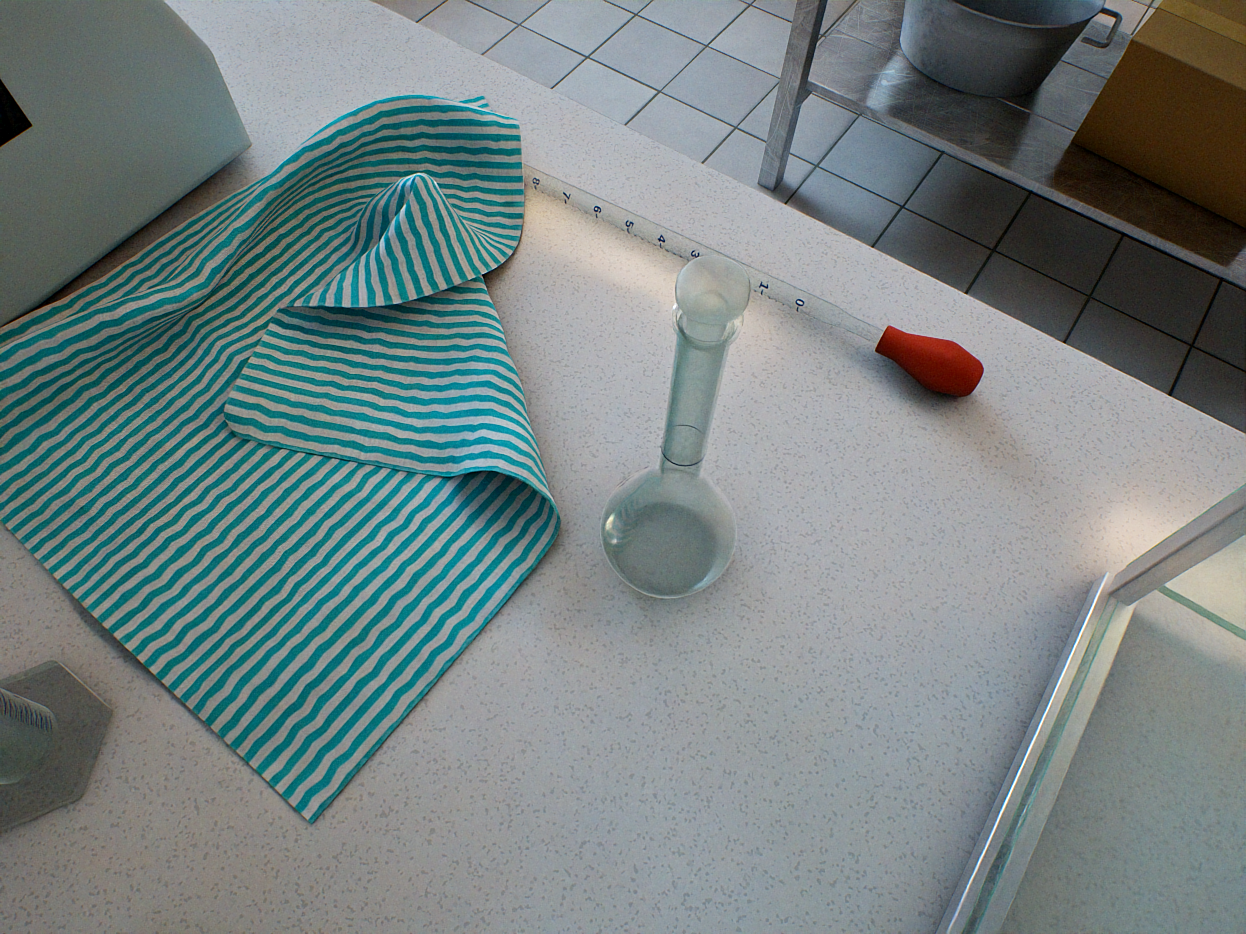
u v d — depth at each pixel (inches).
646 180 19.55
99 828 12.70
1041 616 14.63
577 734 13.52
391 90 20.89
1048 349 17.43
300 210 18.66
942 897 12.49
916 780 13.28
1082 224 67.92
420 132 18.79
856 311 17.81
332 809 12.91
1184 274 65.57
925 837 12.88
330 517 15.17
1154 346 62.10
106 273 17.90
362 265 16.99
